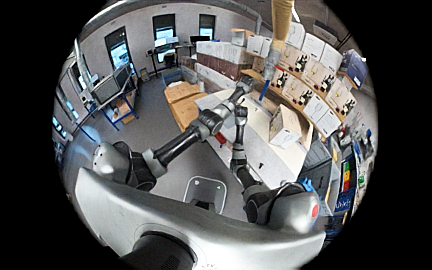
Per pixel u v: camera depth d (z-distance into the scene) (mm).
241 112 525
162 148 281
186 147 327
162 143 1508
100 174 66
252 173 1019
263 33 4720
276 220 80
